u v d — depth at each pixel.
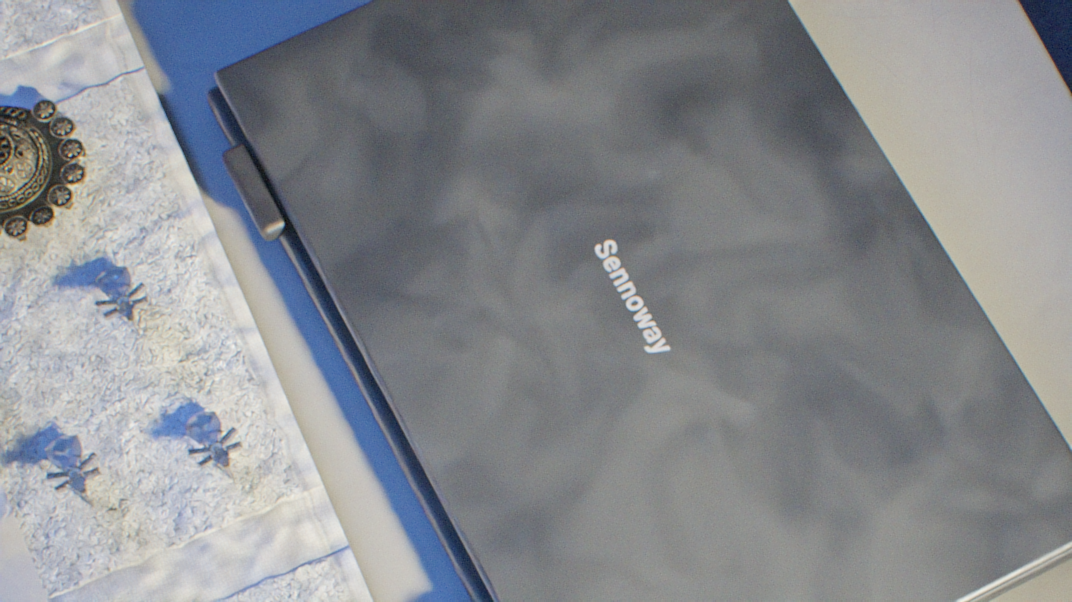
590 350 0.752
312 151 0.776
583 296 0.759
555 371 0.750
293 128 0.779
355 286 0.760
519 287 0.760
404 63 0.787
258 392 0.770
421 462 0.741
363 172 0.774
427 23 0.792
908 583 0.726
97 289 0.783
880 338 0.754
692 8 0.794
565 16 0.793
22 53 0.813
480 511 0.734
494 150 0.776
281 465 0.762
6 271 0.785
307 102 0.782
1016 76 0.814
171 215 0.792
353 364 0.761
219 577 0.749
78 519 0.756
